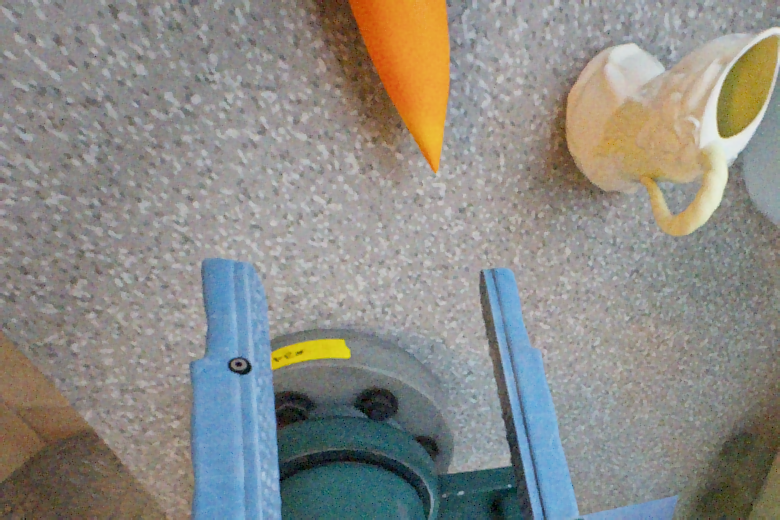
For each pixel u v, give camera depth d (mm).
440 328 351
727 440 557
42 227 252
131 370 303
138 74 230
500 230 321
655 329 418
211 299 138
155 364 305
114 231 260
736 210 370
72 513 1264
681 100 213
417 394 328
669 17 279
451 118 273
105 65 226
